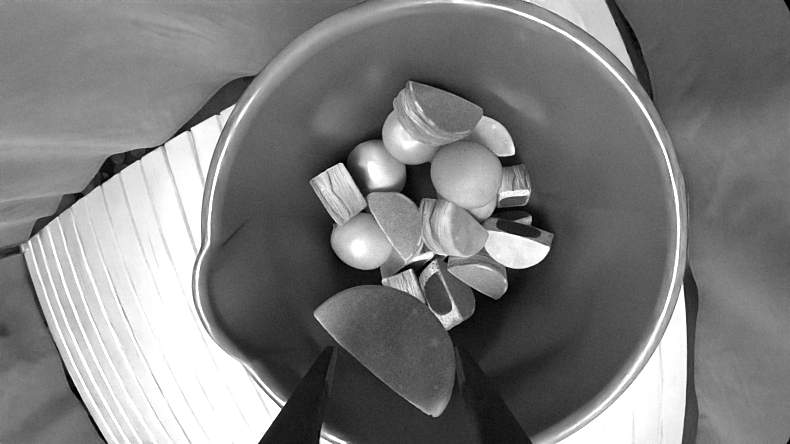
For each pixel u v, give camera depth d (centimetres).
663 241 20.8
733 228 31.2
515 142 39.6
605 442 47.2
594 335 26.4
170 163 50.3
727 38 22.1
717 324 37.1
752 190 26.9
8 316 52.2
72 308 58.9
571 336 28.9
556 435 22.7
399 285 39.0
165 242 53.1
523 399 27.4
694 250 39.9
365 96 31.3
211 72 41.9
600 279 28.3
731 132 26.4
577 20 40.7
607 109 21.7
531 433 23.8
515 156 42.1
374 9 20.3
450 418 28.3
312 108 27.7
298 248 35.0
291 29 35.4
